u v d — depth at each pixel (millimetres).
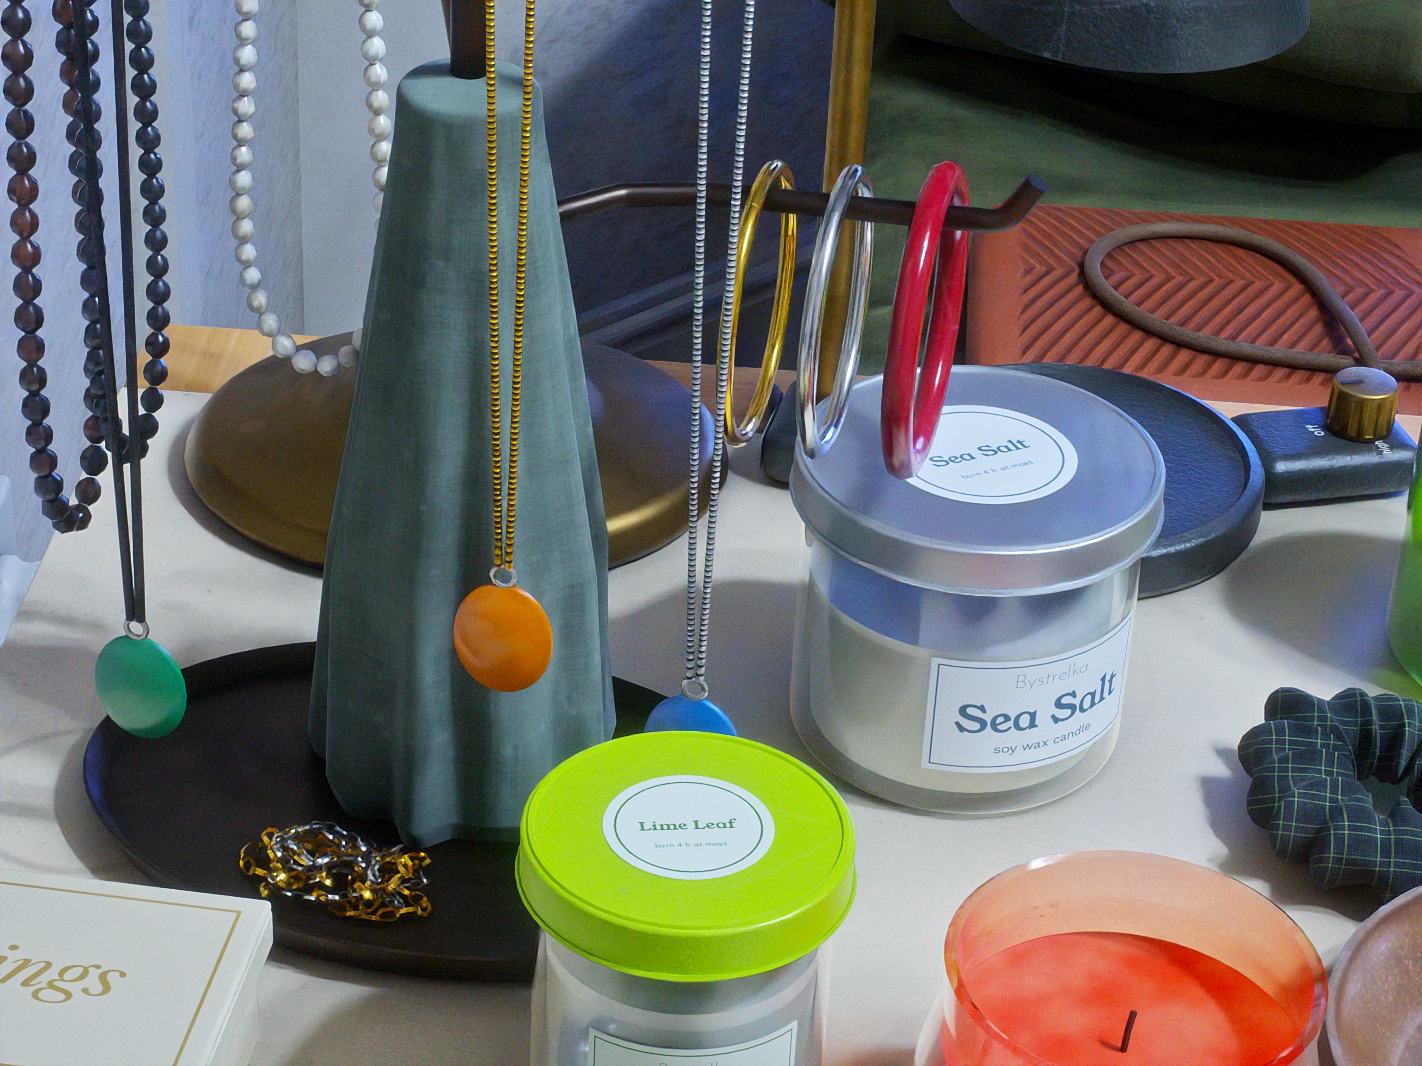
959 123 1740
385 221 763
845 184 782
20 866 820
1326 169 1716
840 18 929
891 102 1765
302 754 856
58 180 1561
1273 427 1008
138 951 732
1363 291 1475
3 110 1451
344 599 805
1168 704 906
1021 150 1716
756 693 901
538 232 761
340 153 2241
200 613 923
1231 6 865
